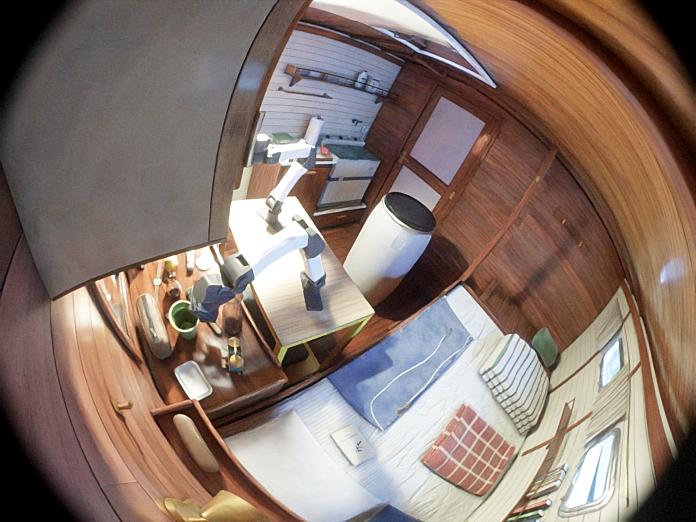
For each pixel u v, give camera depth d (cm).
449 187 236.7
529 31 16.0
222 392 68.5
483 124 192.4
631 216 33.4
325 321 105.4
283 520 24.3
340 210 284.5
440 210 250.1
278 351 94.7
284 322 97.5
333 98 219.9
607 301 121.9
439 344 141.4
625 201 34.8
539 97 57.0
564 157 115.5
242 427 74.2
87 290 20.3
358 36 158.6
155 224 14.7
